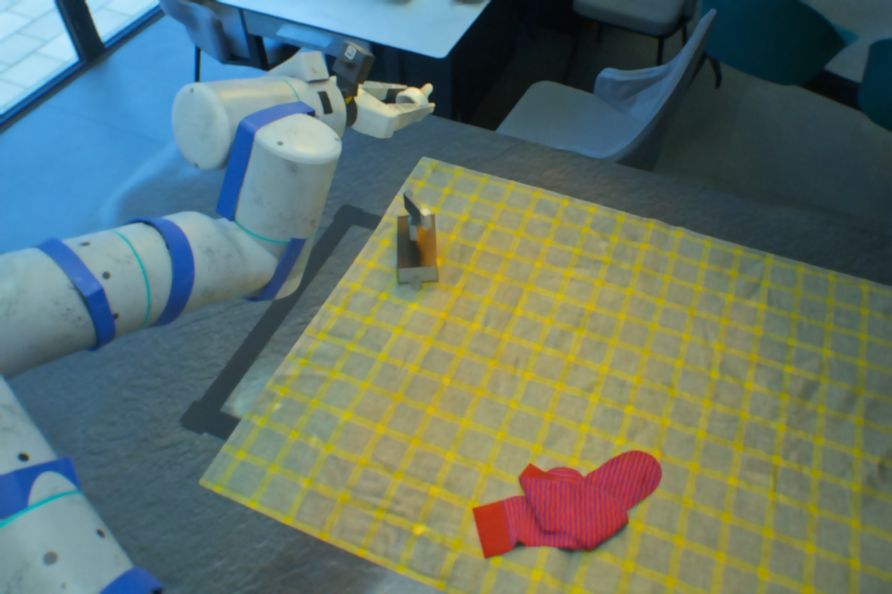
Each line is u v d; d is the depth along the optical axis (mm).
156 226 762
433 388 1135
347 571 949
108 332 712
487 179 1463
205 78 3198
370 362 1165
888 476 1052
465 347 1188
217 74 3220
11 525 477
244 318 1220
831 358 1188
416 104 1112
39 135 2914
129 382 1132
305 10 2199
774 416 1114
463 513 1002
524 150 1528
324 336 1197
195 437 1072
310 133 845
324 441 1071
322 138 847
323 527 986
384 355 1175
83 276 683
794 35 2350
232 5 2220
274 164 811
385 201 1416
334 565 953
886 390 1149
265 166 815
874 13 3692
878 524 1004
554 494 1007
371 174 1468
